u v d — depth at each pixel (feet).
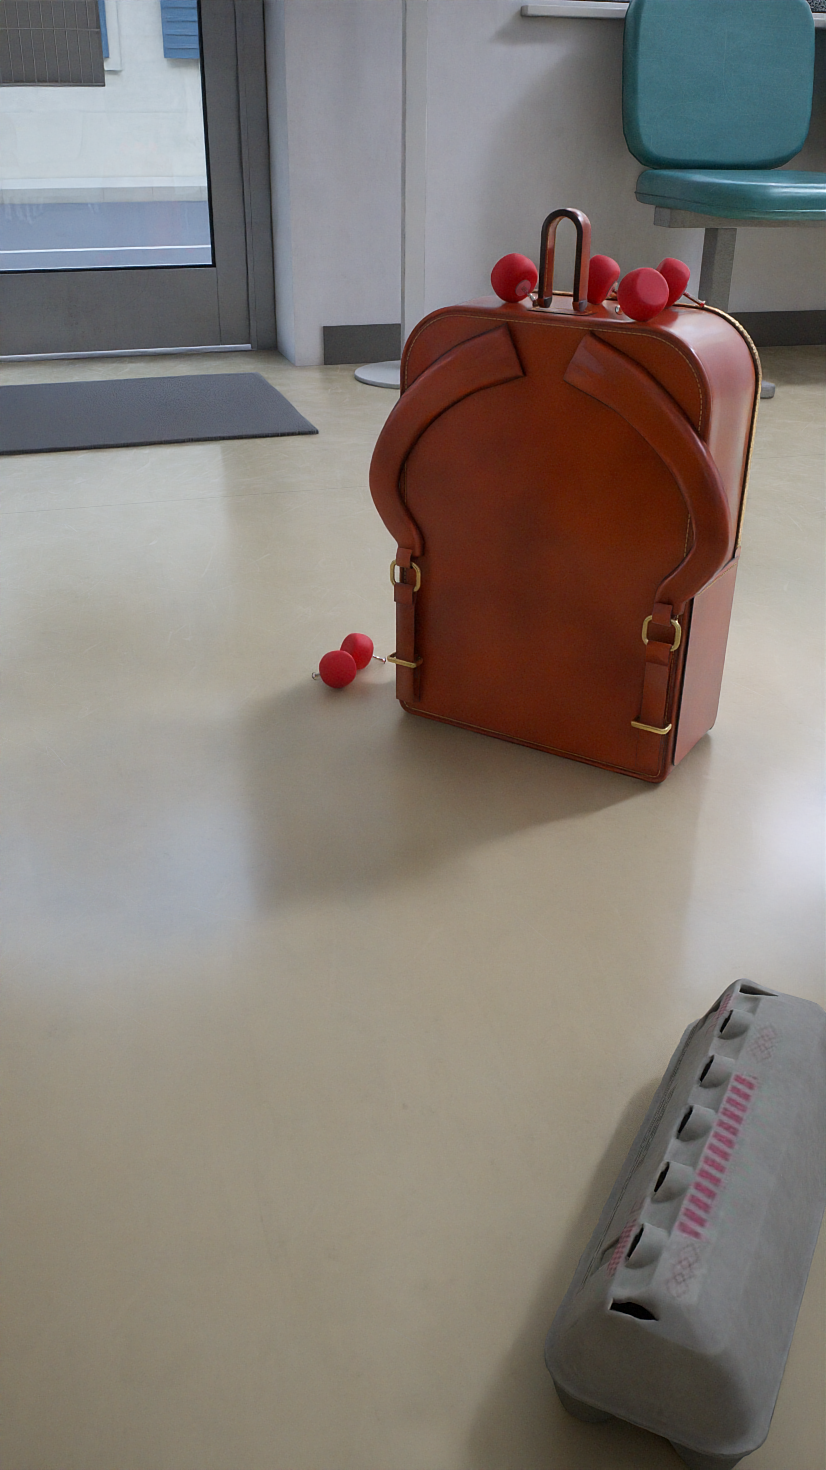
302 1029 2.642
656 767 3.539
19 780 3.603
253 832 3.359
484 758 3.754
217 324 9.924
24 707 4.040
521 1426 1.839
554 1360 1.819
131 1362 1.927
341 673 4.126
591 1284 1.850
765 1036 2.232
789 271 10.266
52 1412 1.848
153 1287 2.054
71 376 9.029
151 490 6.337
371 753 3.776
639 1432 1.831
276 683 4.226
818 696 4.177
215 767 3.686
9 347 9.543
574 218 3.121
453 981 2.794
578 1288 1.922
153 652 4.456
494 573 3.627
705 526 3.179
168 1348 1.951
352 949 2.896
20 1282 2.057
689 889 3.132
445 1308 2.024
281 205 9.197
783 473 6.769
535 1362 1.936
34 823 3.388
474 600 3.704
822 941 2.939
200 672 4.302
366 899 3.080
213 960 2.853
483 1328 1.991
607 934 2.958
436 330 3.408
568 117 9.172
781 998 2.367
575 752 3.727
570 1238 2.155
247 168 9.392
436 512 3.651
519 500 3.483
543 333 3.241
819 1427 1.837
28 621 4.714
